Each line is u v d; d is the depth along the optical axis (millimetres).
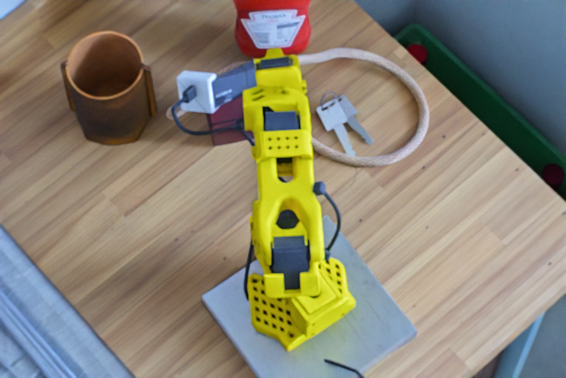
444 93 1821
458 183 1775
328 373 1665
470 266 1734
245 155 1789
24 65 1836
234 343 1686
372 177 1778
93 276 1729
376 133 1800
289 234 1553
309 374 1665
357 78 1829
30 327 1585
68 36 1851
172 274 1730
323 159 1787
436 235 1749
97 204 1764
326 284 1629
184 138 1797
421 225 1754
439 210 1761
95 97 1691
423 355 1692
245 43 1775
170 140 1796
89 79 1794
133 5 1868
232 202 1765
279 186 1524
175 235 1749
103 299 1718
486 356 1695
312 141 1784
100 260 1736
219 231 1751
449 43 2655
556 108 2499
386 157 1776
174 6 1868
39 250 1741
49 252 1740
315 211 1509
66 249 1742
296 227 1563
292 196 1519
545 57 2422
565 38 2336
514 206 1763
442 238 1748
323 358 1672
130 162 1785
